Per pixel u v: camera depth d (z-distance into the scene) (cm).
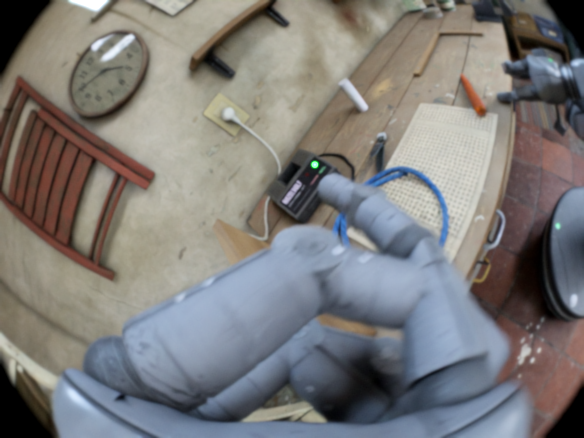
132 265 52.7
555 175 51.6
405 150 38.1
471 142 28.0
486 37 28.0
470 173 26.7
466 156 28.1
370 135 47.2
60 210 33.5
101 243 42.0
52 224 30.4
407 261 5.9
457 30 37.9
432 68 41.1
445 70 37.6
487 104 26.8
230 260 26.3
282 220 55.5
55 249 33.9
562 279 28.3
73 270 39.6
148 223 52.5
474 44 31.6
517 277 61.0
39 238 28.6
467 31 32.9
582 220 23.2
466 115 30.0
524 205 68.4
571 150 38.0
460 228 25.3
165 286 61.0
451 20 41.4
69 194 32.9
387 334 26.5
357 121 52.8
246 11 34.5
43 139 21.6
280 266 5.1
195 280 66.6
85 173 34.8
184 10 32.9
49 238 29.6
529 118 69.5
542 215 57.3
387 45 61.9
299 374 6.6
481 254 43.4
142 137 44.0
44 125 20.4
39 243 28.8
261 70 53.9
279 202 48.3
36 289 27.6
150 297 58.8
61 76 18.9
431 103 37.8
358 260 5.6
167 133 47.6
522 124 75.0
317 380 6.2
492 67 26.4
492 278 72.1
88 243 42.1
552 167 53.8
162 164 49.8
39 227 26.7
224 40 44.2
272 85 57.5
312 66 61.1
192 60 36.5
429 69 41.8
